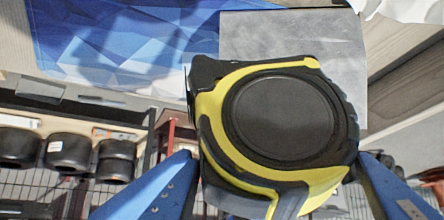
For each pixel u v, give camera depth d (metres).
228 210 0.176
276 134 0.167
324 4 0.410
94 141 2.578
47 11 0.429
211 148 0.163
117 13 0.427
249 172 0.156
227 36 0.394
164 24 0.442
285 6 0.413
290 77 0.186
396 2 0.377
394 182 0.154
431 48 0.472
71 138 2.404
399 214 0.137
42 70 0.545
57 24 0.449
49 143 2.408
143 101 2.451
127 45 0.482
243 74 0.187
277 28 0.395
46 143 2.630
